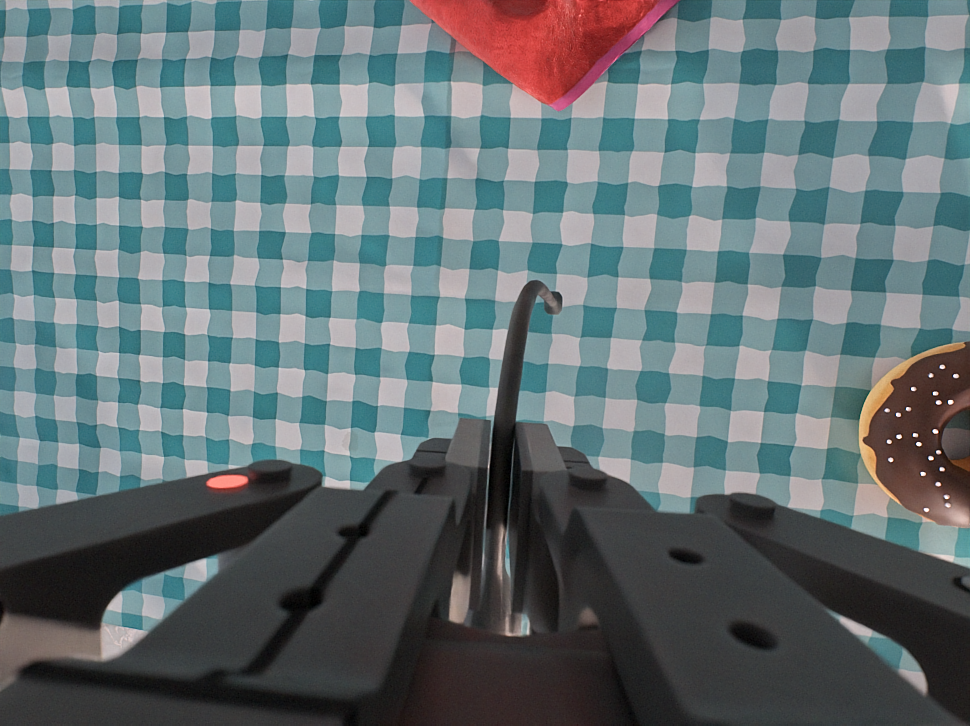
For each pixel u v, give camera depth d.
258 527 0.056
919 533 0.325
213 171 0.384
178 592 0.424
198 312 0.397
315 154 0.369
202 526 0.051
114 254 0.404
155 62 0.379
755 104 0.316
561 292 0.348
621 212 0.338
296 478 0.063
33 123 0.405
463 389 0.366
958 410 0.284
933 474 0.284
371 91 0.353
